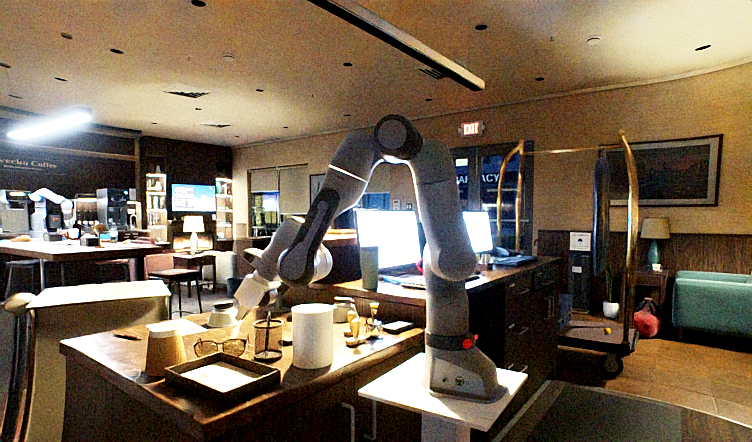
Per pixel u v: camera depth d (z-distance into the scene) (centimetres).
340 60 417.9
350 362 113.3
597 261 307.9
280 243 108.6
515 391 104.2
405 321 150.4
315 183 797.3
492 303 212.0
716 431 230.7
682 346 370.2
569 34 350.3
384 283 181.9
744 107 421.5
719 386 287.8
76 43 376.3
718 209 433.4
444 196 101.0
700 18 329.8
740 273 425.8
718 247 434.2
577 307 516.2
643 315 395.3
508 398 99.5
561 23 330.0
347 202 103.8
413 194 665.3
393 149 96.6
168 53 391.9
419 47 223.8
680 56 399.0
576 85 492.4
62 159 718.1
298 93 532.7
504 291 208.2
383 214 201.0
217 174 939.3
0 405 169.2
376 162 105.8
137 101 558.7
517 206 388.1
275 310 171.3
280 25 337.6
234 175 957.5
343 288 173.0
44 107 603.6
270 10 311.4
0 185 667.4
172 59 407.6
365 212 190.1
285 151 847.1
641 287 479.1
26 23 354.9
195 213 894.0
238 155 944.7
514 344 221.3
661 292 429.4
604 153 496.7
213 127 739.6
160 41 364.0
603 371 306.4
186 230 621.2
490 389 99.8
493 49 387.8
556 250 536.4
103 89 504.4
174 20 324.5
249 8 307.4
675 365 323.5
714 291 362.9
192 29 341.0
